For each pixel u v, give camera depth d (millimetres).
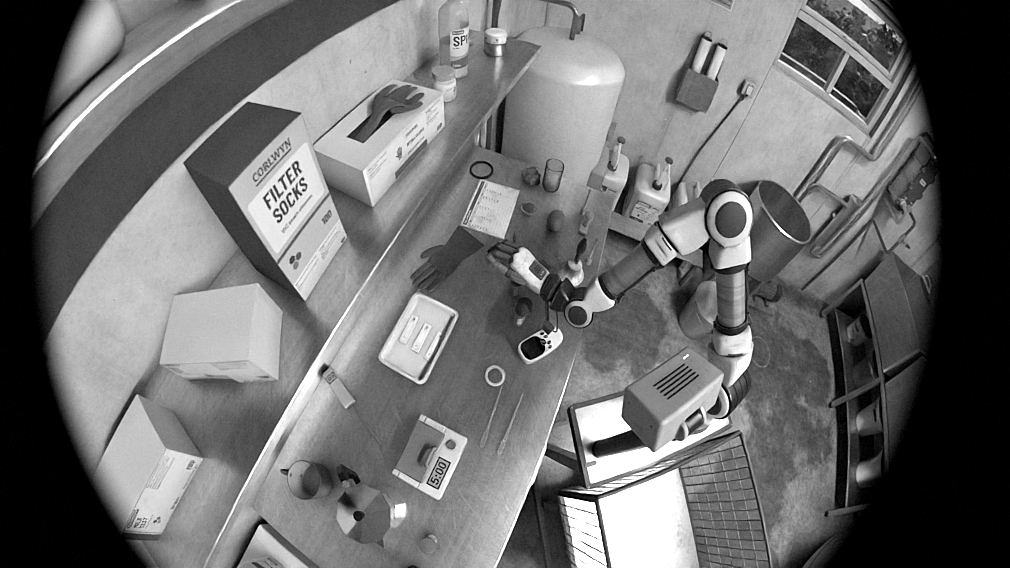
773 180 1633
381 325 857
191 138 301
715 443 671
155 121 243
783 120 1369
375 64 608
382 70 637
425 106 529
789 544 919
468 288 938
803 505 1041
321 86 497
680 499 864
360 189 470
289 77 424
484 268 979
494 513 599
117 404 230
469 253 1004
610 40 1634
